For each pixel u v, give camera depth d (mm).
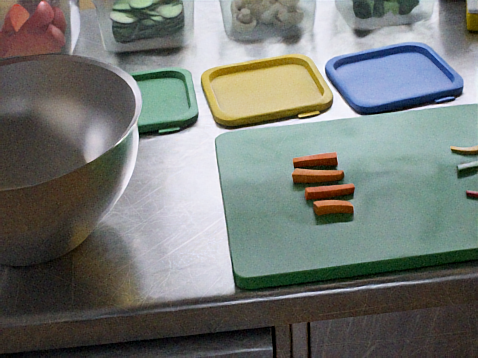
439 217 1076
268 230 1080
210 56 1494
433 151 1191
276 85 1393
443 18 1552
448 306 1084
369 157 1191
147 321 1019
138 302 1018
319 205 1093
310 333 1088
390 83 1374
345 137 1234
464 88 1352
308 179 1152
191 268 1059
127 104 1146
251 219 1100
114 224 1139
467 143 1201
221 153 1224
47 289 1046
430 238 1046
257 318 1027
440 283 1023
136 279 1050
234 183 1165
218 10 1641
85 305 1019
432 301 1034
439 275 1022
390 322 1088
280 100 1355
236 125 1309
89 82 1193
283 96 1364
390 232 1060
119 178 1042
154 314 1015
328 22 1568
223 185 1163
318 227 1078
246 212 1113
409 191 1123
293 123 1305
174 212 1151
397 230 1062
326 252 1040
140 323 1019
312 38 1522
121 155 1033
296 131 1255
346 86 1357
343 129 1251
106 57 1520
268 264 1030
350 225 1077
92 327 1017
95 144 1199
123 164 1042
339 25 1555
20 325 1010
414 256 1023
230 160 1208
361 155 1196
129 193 1192
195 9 1652
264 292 1018
